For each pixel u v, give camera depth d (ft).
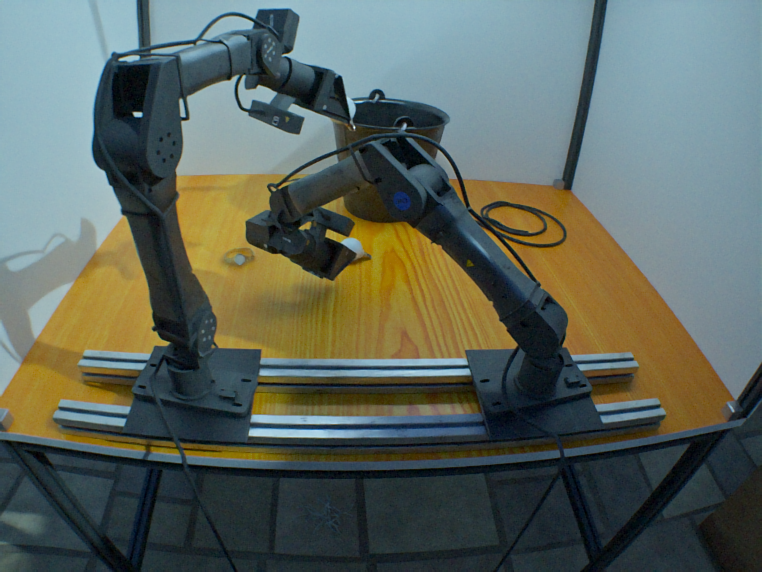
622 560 4.330
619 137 3.974
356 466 2.151
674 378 2.665
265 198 4.327
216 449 2.090
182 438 1.962
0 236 2.153
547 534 4.686
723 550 4.122
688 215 3.058
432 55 4.230
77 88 2.844
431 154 3.806
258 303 3.048
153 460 2.164
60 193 2.812
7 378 2.204
